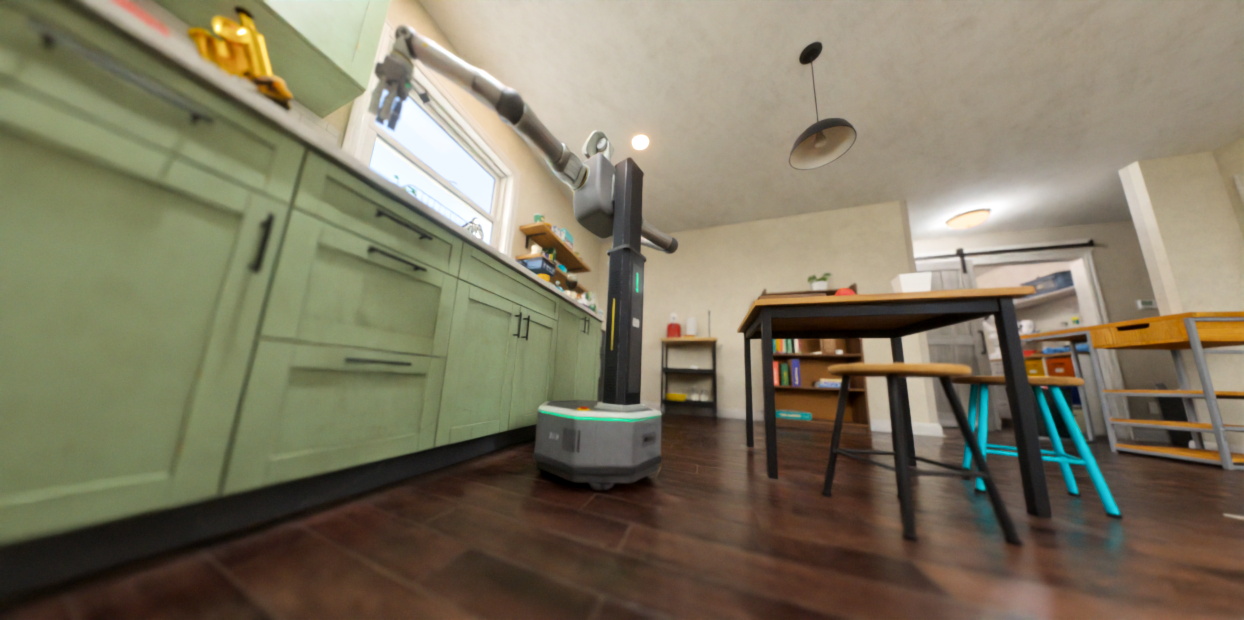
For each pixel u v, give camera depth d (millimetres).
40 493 350
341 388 678
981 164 2319
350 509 672
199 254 480
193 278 474
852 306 1088
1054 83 1676
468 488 841
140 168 421
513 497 799
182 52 442
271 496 603
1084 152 2130
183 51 443
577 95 1952
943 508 861
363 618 381
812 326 1521
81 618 338
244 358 525
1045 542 670
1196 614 439
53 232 361
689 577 506
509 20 1545
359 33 948
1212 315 1603
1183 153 2061
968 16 1407
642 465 913
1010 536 662
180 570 435
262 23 775
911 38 1518
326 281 653
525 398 1387
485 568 499
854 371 836
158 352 440
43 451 353
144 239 429
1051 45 1493
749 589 482
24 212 343
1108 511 834
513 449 1311
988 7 1366
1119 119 1855
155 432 436
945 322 1157
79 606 353
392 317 795
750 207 3086
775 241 3207
